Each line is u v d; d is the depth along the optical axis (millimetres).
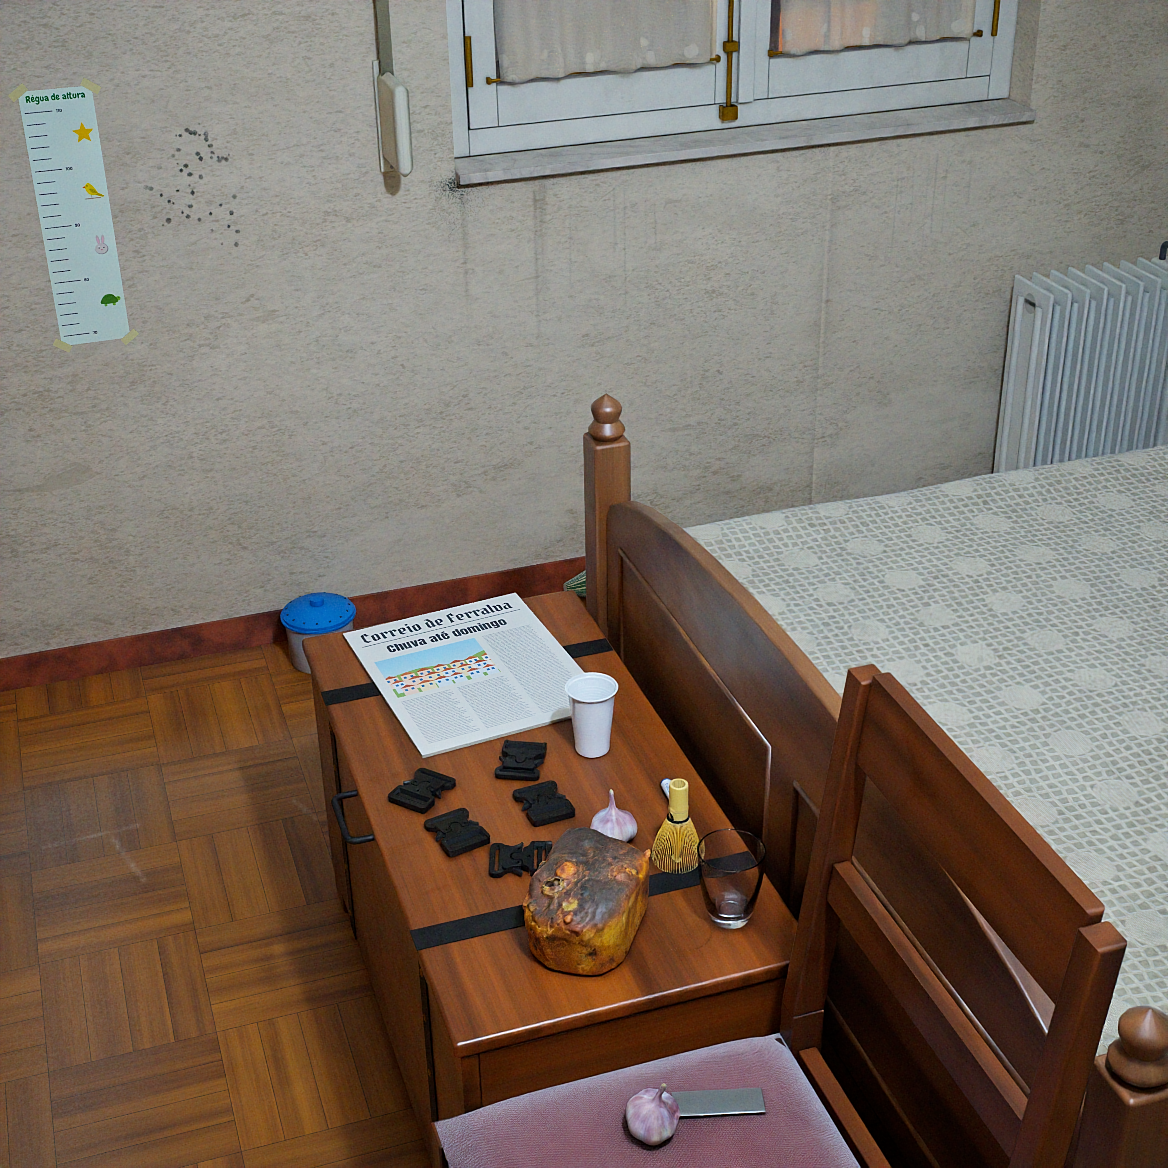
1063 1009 1395
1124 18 3471
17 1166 2334
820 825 1787
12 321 3049
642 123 3335
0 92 2868
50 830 2979
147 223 3044
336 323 3242
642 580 2476
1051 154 3564
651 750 2321
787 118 3427
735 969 1946
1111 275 3609
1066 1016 1391
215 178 3046
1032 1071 1606
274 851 2917
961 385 3763
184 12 2901
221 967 2670
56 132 2924
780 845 2137
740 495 3713
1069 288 3542
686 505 3681
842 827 1767
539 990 1923
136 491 3271
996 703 2252
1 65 2849
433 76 3084
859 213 3486
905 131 3399
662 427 3572
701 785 2251
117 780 3103
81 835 2965
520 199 3243
